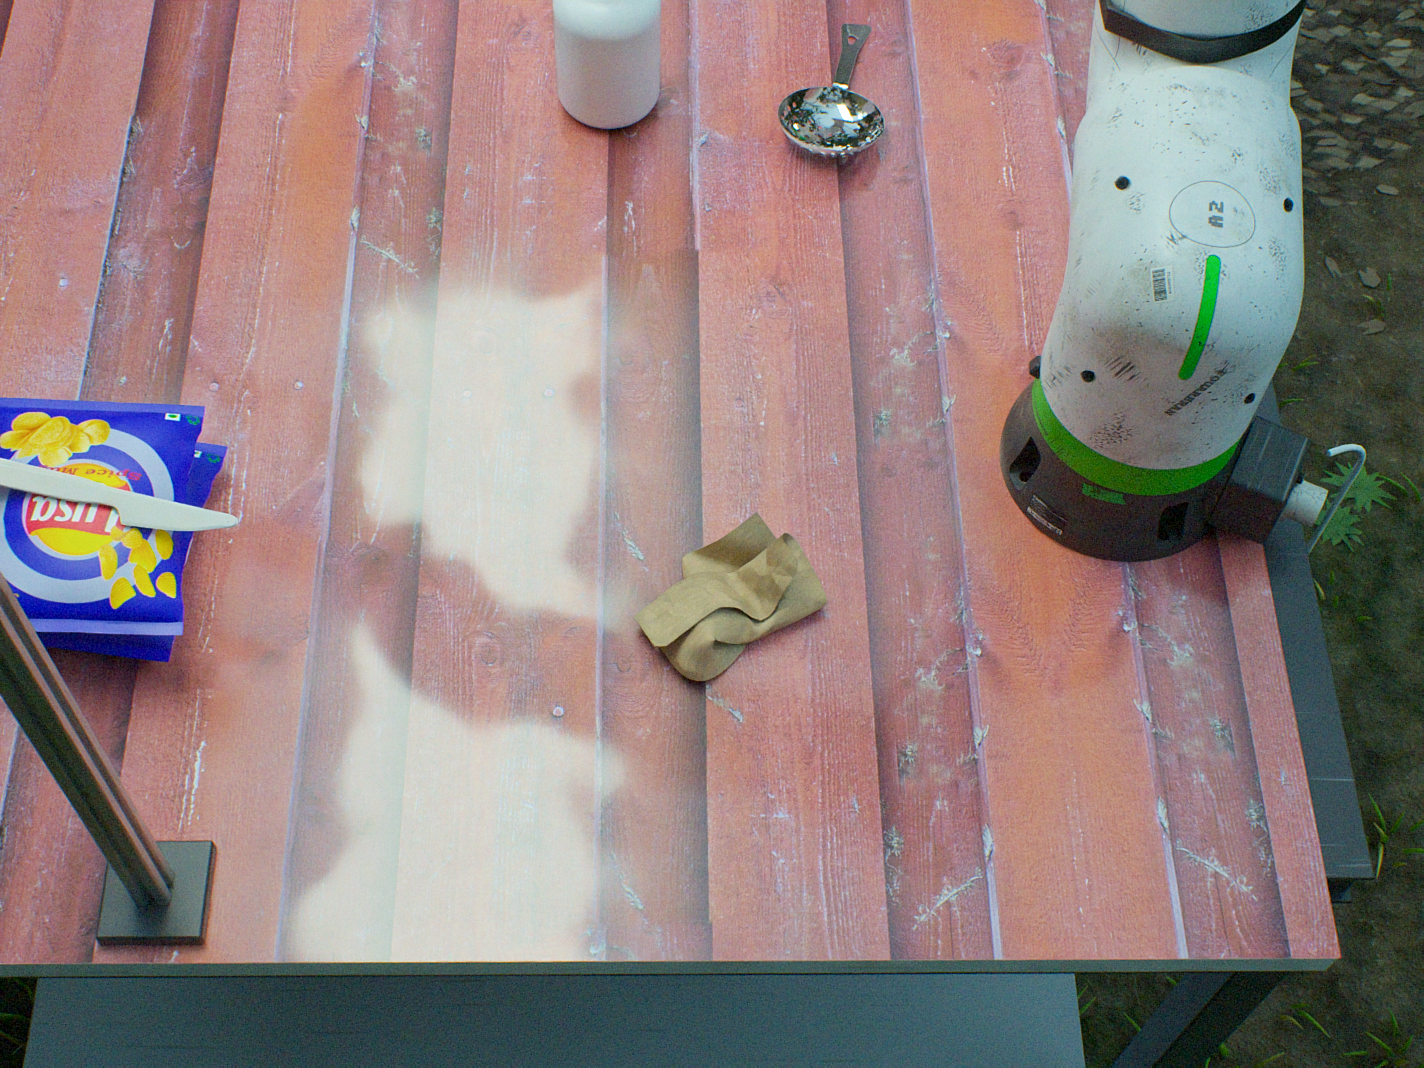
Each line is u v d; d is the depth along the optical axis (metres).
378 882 1.107
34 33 1.441
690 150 1.405
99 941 1.075
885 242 1.367
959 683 1.187
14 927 1.086
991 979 1.577
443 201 1.371
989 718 1.176
